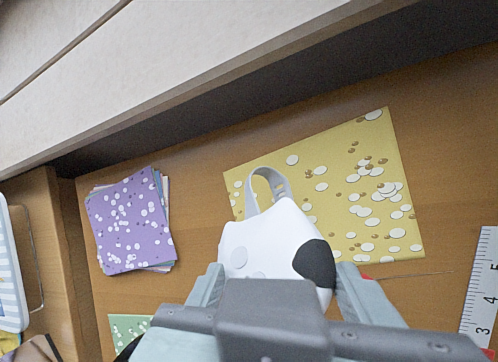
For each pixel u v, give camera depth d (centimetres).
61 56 25.1
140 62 20.0
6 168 33.7
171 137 53.1
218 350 8.1
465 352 7.1
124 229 32.8
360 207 20.2
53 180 40.1
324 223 21.7
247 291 9.0
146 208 30.2
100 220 34.9
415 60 35.1
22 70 28.2
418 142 17.9
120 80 21.4
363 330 8.6
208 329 10.6
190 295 15.7
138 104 20.8
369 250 20.4
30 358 41.1
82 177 37.0
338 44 29.3
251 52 15.9
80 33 22.8
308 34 14.5
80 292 45.9
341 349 8.1
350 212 20.6
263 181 23.7
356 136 19.6
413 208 18.6
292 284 8.7
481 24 27.9
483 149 16.3
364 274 20.8
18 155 31.6
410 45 31.3
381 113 18.6
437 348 7.4
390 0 12.6
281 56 16.2
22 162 31.7
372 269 20.5
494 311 17.2
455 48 32.9
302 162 21.8
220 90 36.1
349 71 35.9
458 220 17.5
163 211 29.0
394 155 18.6
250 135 23.6
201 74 17.7
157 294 33.2
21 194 43.5
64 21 23.6
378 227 19.8
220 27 16.5
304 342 6.4
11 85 29.8
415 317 19.7
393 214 19.2
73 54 23.7
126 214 32.1
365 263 20.7
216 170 25.9
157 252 30.5
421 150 17.9
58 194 40.9
